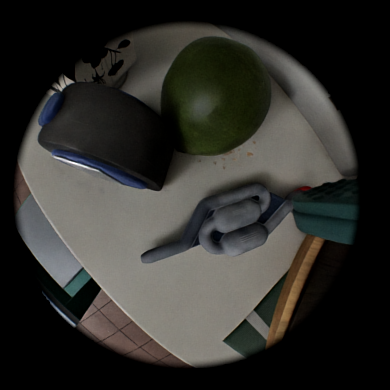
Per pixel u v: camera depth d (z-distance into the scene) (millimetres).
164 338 115
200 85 67
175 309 119
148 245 119
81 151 55
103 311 895
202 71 65
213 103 69
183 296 121
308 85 126
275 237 138
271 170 142
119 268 114
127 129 61
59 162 111
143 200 121
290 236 142
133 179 72
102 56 89
